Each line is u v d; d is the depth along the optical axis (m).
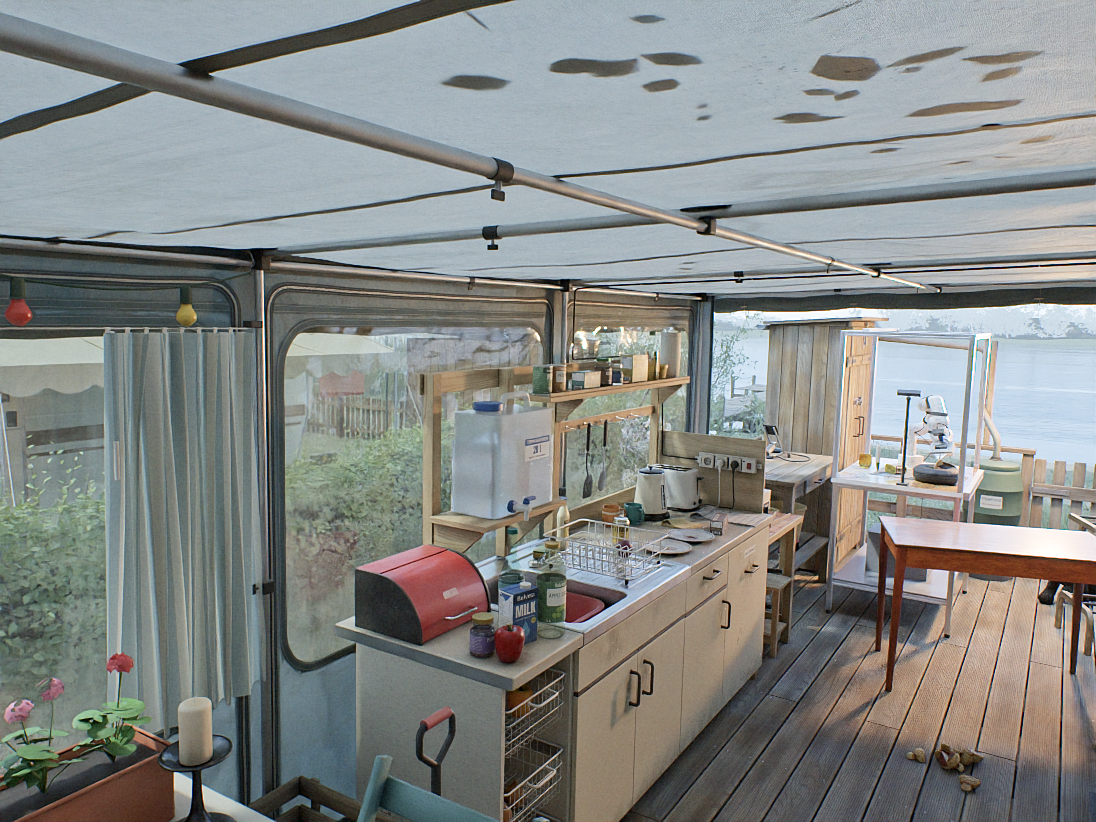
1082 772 3.311
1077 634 4.212
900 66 0.598
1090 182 1.172
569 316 3.533
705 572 3.243
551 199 1.285
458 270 2.560
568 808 2.469
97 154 0.869
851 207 1.352
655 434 4.152
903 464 4.739
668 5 0.487
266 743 2.275
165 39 0.566
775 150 0.905
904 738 3.537
